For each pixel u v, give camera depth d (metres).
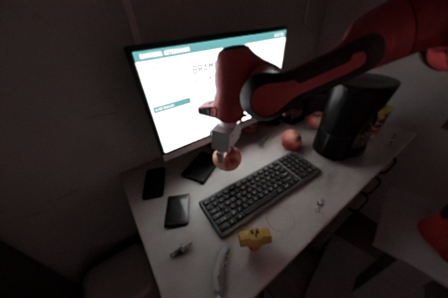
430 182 0.866
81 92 0.517
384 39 0.300
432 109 0.766
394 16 0.300
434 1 0.283
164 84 0.471
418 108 0.799
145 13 0.514
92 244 0.799
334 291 0.966
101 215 0.754
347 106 0.563
